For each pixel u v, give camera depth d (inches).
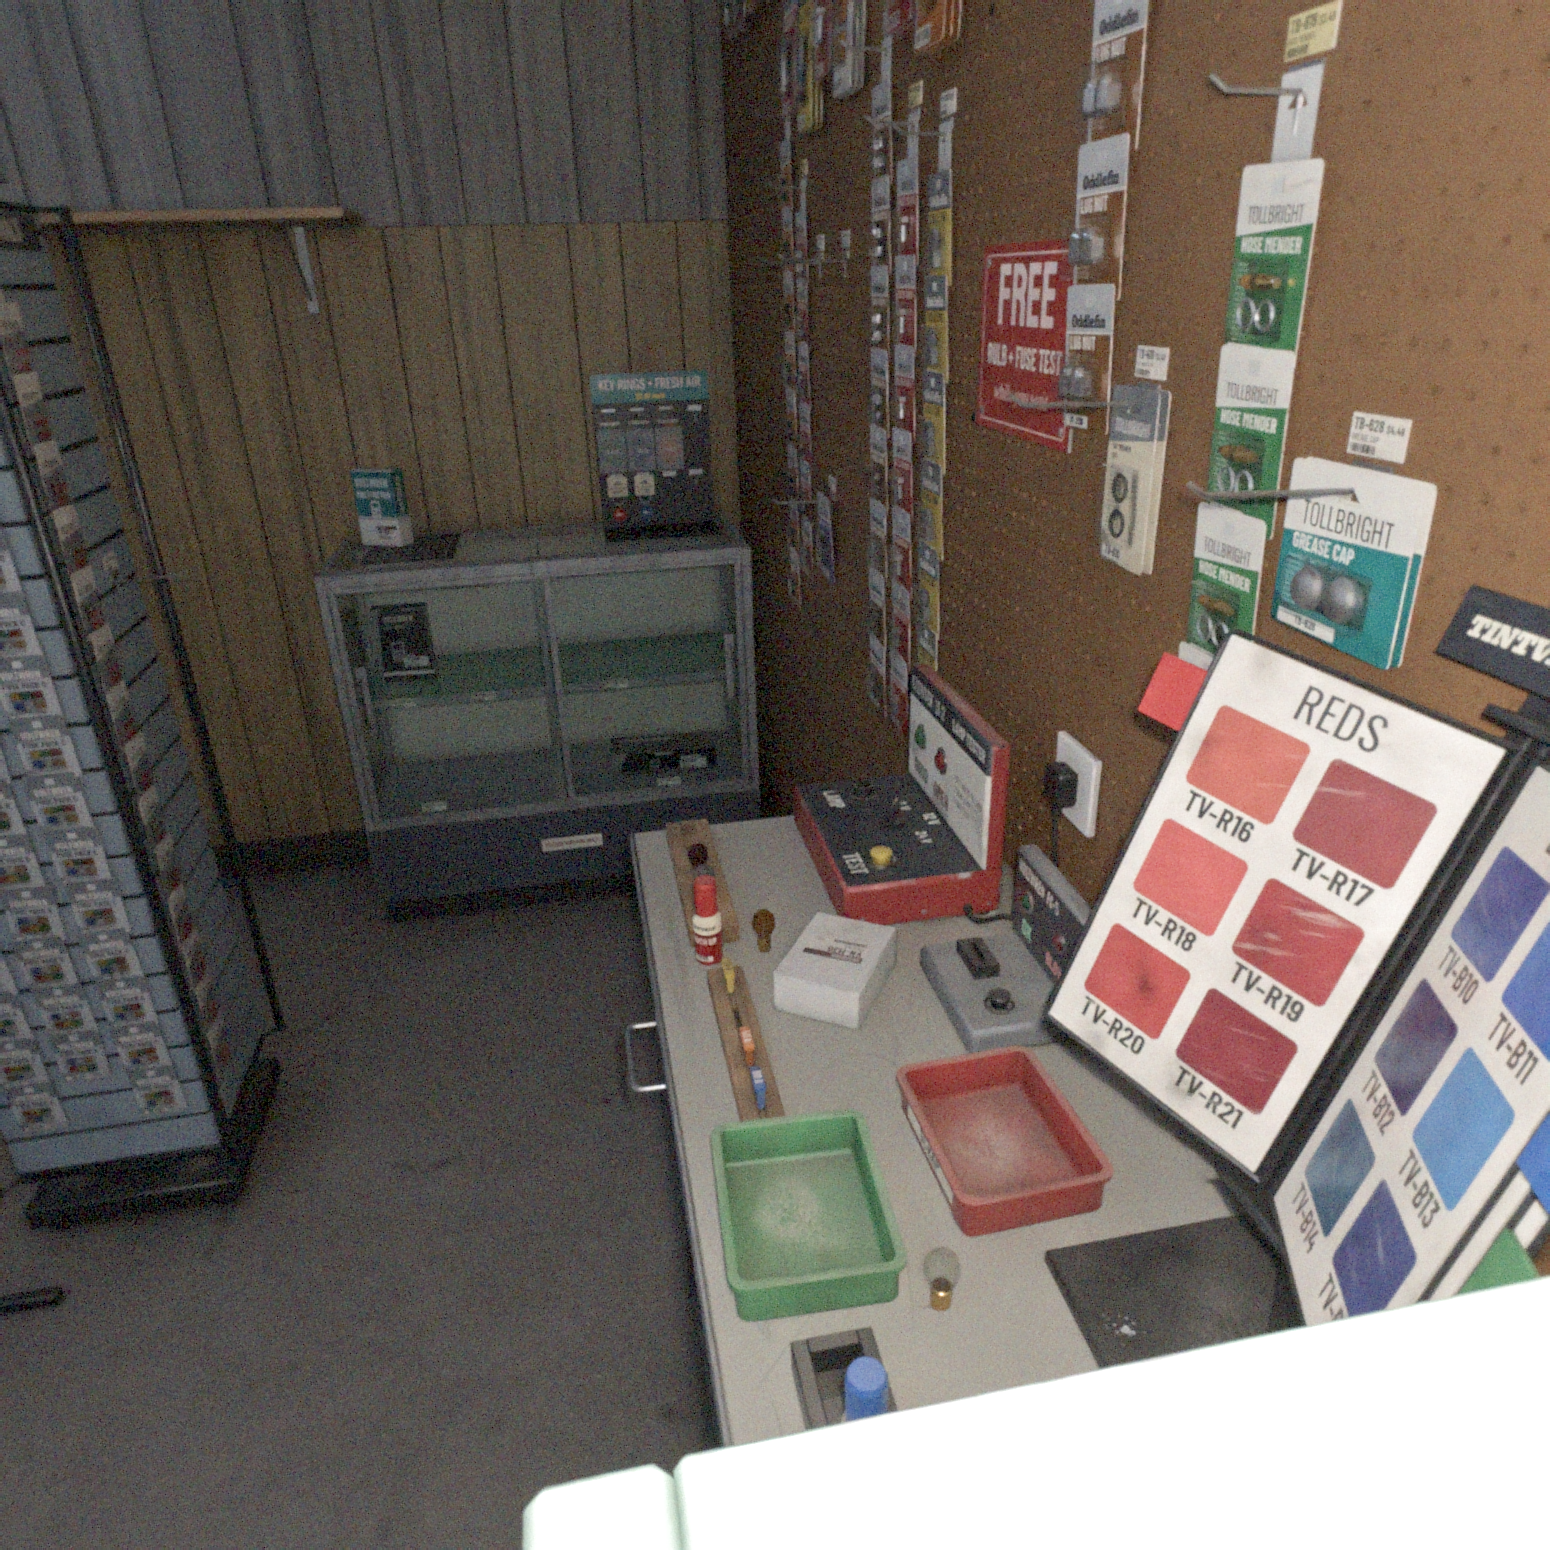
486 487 116.43
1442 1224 17.63
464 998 103.98
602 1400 66.17
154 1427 65.40
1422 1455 6.24
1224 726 25.34
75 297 102.54
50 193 98.97
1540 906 18.56
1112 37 34.99
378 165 102.89
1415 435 24.81
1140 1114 36.39
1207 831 25.63
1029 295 43.46
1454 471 23.83
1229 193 30.53
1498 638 22.33
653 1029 98.86
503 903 118.79
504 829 113.58
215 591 115.42
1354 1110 22.12
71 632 61.45
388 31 98.93
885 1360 28.41
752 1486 6.18
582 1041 97.58
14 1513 60.99
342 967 109.33
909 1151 35.15
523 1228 78.42
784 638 104.50
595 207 107.76
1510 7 21.32
